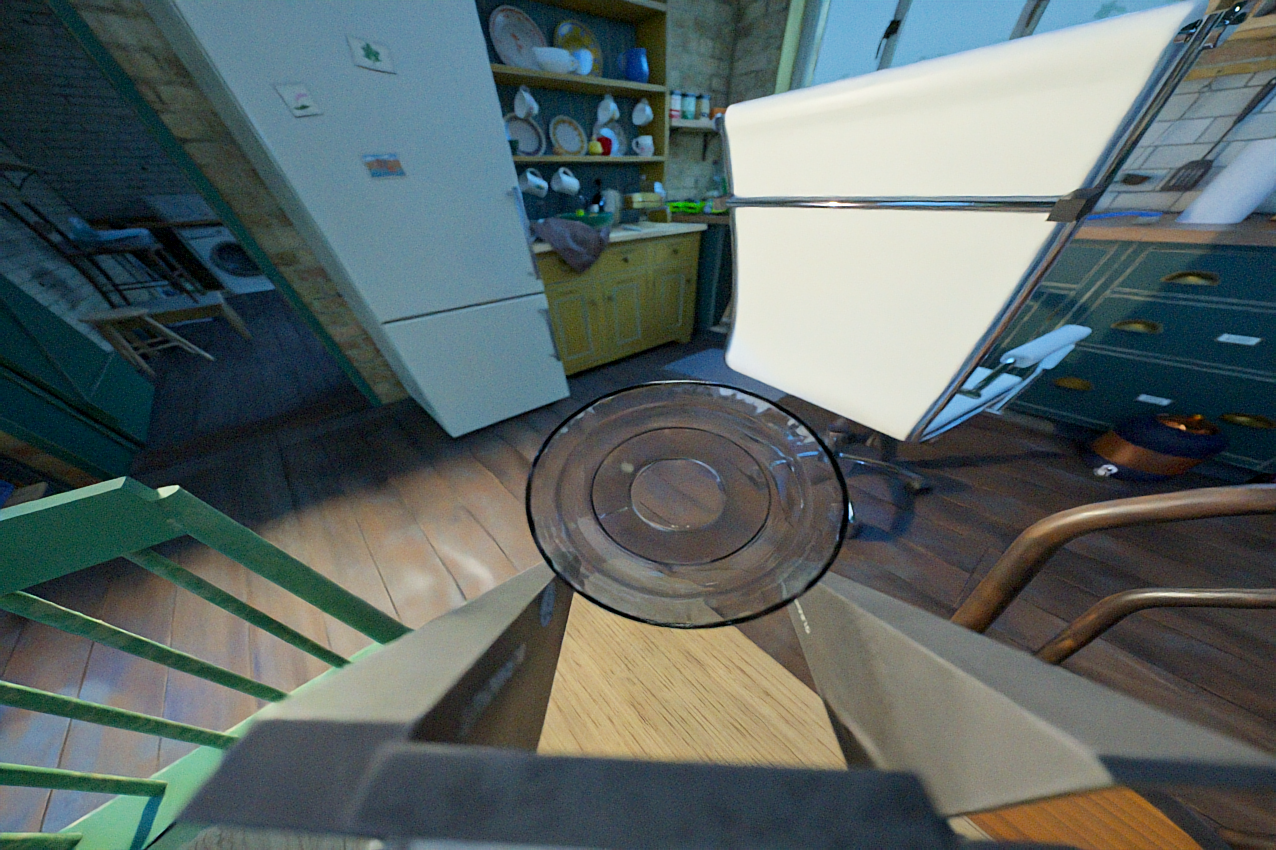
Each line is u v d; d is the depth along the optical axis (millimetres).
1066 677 53
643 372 2134
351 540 1168
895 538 1099
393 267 1089
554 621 102
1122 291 1154
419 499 1313
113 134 3542
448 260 1168
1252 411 1108
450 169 1038
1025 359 591
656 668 247
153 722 367
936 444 1470
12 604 276
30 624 969
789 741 212
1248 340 1044
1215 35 268
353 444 1620
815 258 658
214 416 1878
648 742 214
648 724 221
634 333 2136
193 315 2656
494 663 63
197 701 805
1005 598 377
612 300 1856
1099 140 344
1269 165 972
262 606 989
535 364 1609
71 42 3178
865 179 511
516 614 74
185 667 363
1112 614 334
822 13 1840
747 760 206
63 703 318
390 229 1034
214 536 324
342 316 1587
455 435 1569
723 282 2247
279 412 1889
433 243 1116
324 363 2427
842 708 87
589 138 1760
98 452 1435
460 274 1213
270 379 2242
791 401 1795
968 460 1382
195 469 1509
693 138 2120
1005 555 371
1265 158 971
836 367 767
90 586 1060
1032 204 389
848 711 84
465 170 1060
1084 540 1069
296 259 1394
